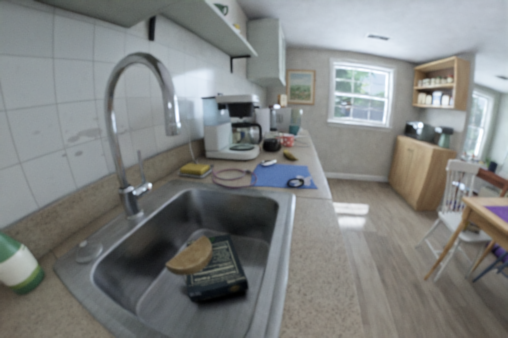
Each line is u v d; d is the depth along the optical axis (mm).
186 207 502
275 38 1344
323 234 319
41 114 180
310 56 2241
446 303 579
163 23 471
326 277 222
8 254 84
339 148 2627
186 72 680
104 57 300
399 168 2157
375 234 1426
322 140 2649
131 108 436
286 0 1027
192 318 263
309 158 819
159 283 332
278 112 1865
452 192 1902
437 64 1330
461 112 1205
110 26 281
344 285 204
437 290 697
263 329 151
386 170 2545
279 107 1993
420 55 1488
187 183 540
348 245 1340
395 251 1172
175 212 451
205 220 542
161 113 576
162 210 400
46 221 185
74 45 209
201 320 262
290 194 475
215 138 762
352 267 1107
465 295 557
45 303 98
